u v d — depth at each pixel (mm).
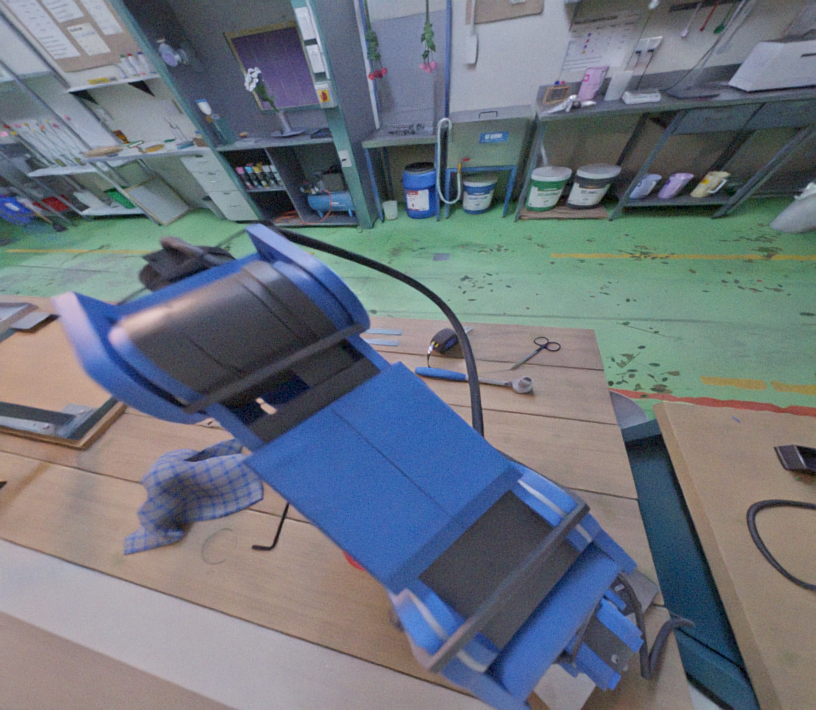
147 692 220
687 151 2268
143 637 301
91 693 211
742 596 324
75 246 3277
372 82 2157
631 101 1711
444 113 2295
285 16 1809
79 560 422
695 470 413
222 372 82
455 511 94
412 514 90
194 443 533
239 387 80
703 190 2112
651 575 344
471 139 2060
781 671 286
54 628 291
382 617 345
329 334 95
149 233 3295
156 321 78
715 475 406
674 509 499
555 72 1978
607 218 2394
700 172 2386
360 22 1913
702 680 369
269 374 83
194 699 221
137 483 497
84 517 463
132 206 3547
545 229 2385
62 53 2351
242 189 2577
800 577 329
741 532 361
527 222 2498
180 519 438
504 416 501
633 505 393
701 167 2352
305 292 90
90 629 299
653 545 534
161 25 1821
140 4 1702
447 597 91
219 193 2796
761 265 1802
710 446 432
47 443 569
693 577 445
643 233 2186
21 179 3296
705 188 2096
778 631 304
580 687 283
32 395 641
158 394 79
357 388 94
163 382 77
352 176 2284
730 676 338
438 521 92
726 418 457
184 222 3407
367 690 284
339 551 394
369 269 2270
